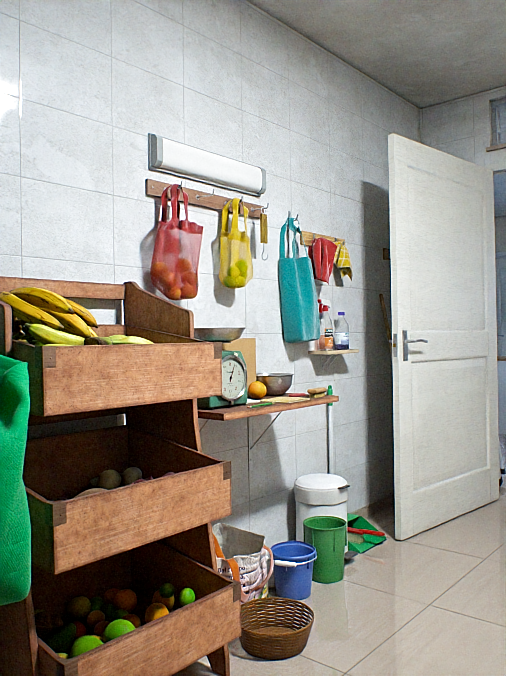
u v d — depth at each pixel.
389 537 3.076
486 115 3.756
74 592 1.923
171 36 2.351
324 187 3.155
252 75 2.723
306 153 3.035
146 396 1.588
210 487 1.722
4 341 1.441
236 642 2.035
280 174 2.870
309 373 3.028
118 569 2.056
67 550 1.368
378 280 3.577
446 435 3.306
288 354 2.898
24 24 1.878
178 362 1.675
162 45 2.315
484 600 2.314
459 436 3.402
